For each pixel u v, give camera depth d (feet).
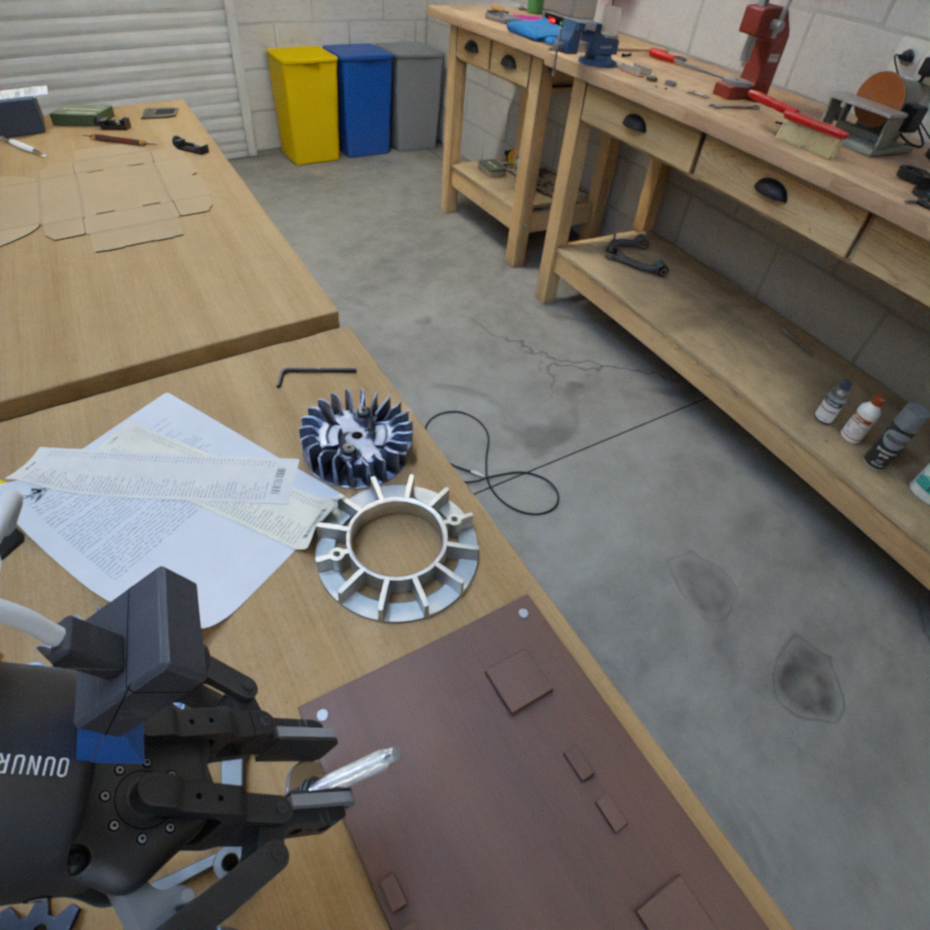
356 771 0.831
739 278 6.996
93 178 3.429
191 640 0.502
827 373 5.747
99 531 1.677
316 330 2.589
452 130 8.452
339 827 1.213
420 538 1.769
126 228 2.987
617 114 5.457
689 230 7.400
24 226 2.945
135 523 1.709
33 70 8.170
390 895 1.099
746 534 5.256
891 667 4.402
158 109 4.419
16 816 0.479
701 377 5.816
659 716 4.027
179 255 2.835
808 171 3.918
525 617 1.580
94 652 0.451
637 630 4.497
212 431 2.002
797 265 6.262
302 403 2.140
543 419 6.109
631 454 5.859
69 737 0.537
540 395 6.376
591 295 6.881
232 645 1.480
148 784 0.613
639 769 1.323
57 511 1.695
